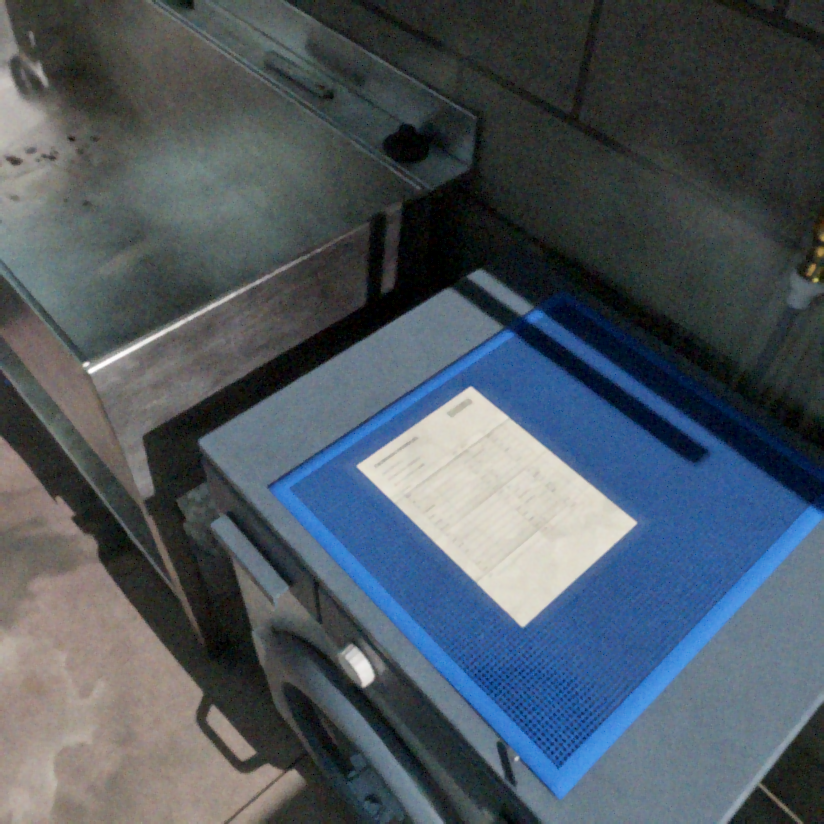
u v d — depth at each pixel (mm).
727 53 811
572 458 868
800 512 833
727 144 863
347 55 1262
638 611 758
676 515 825
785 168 828
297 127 1309
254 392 1145
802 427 982
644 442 884
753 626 753
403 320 992
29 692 1540
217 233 1534
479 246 1279
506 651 730
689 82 859
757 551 802
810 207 829
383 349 960
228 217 1564
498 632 742
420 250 1213
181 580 1323
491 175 1171
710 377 947
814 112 776
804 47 753
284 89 1298
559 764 667
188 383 1039
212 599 1465
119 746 1483
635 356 963
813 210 828
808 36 745
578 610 758
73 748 1478
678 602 765
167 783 1445
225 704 1536
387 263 1176
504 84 1061
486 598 763
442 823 848
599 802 654
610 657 729
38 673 1563
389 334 976
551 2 939
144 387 988
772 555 799
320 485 837
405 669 720
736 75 816
